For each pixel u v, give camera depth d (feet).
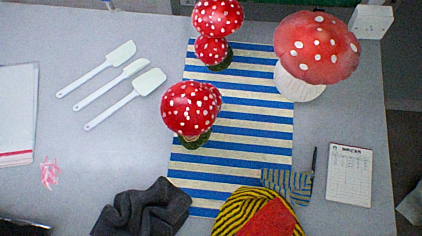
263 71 3.731
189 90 2.839
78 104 3.587
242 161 3.397
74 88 3.656
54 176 3.360
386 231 3.199
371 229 3.204
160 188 3.161
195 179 3.337
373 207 3.270
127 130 3.519
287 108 3.587
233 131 3.502
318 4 3.740
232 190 3.303
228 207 3.146
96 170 3.381
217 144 3.455
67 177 3.359
